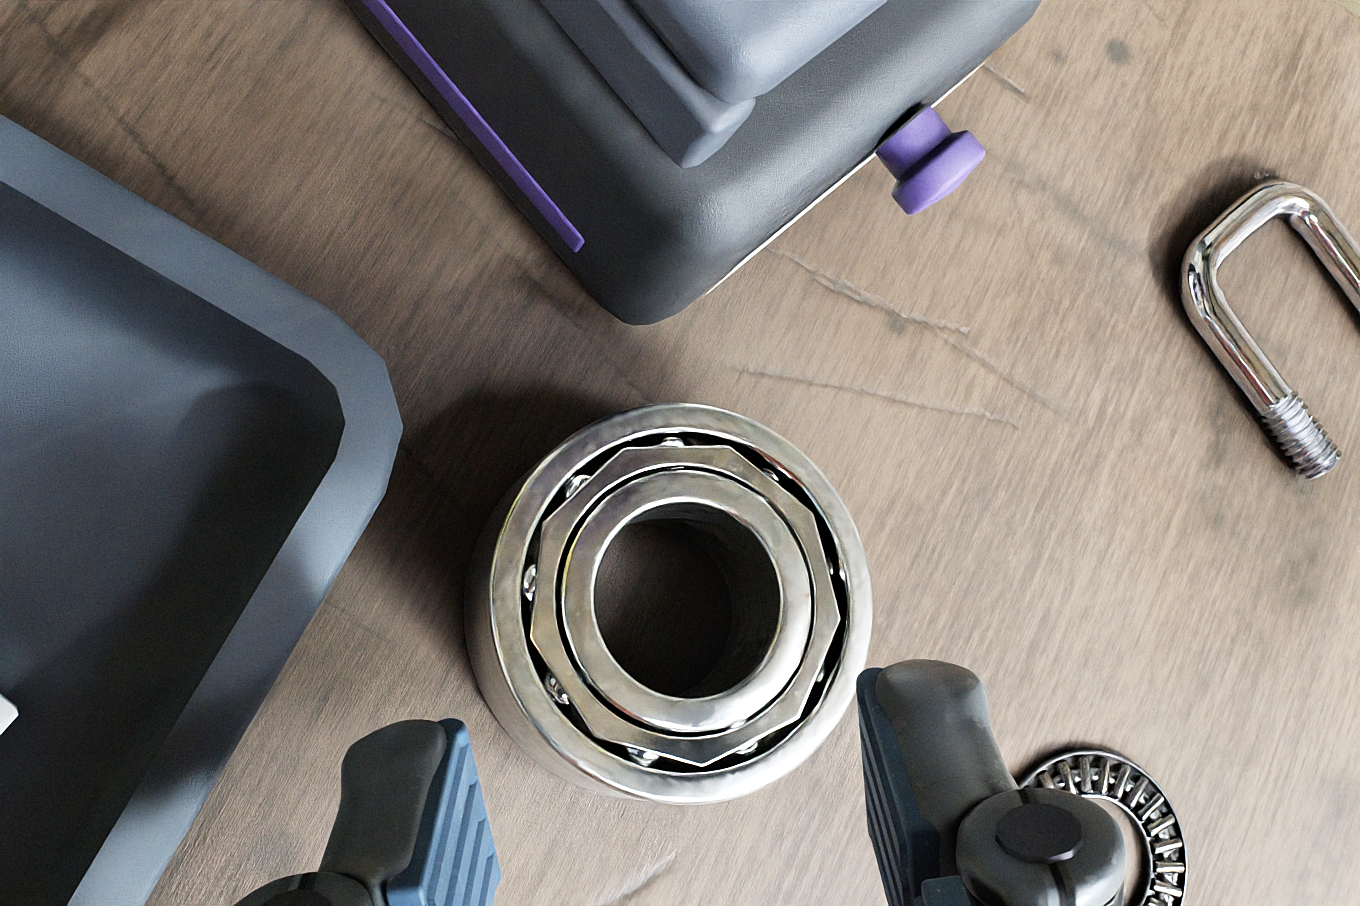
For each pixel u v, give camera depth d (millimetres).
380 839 139
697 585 208
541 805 195
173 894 179
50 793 174
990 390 229
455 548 198
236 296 176
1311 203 248
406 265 202
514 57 173
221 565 183
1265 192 246
